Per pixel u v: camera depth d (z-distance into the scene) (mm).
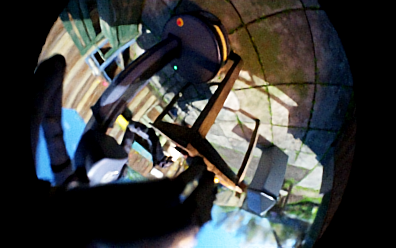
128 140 579
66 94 491
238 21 375
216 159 466
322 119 249
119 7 285
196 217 50
